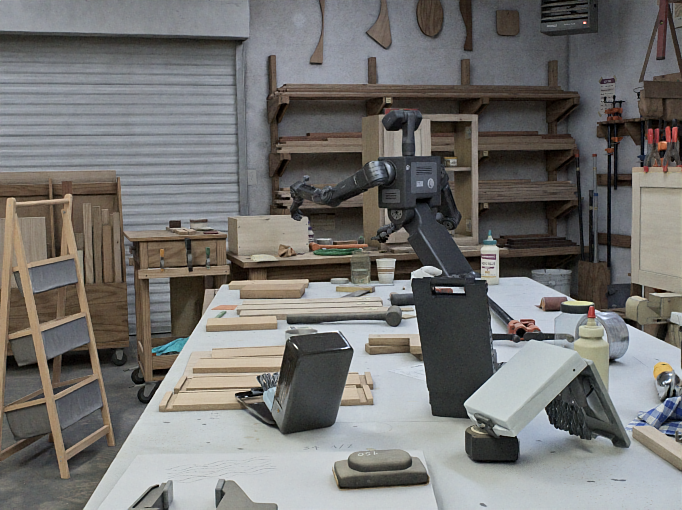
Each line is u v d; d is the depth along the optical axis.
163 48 6.495
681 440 1.448
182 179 6.592
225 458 1.358
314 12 6.815
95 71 6.367
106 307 5.452
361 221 7.070
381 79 7.016
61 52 6.294
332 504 1.164
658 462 1.361
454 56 7.178
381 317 2.594
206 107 6.614
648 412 1.556
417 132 5.094
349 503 1.167
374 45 6.976
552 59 7.434
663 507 1.183
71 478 3.516
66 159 6.349
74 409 3.660
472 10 7.189
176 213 6.594
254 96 6.737
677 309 3.263
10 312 5.293
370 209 5.244
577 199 7.167
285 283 3.407
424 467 1.240
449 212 4.520
